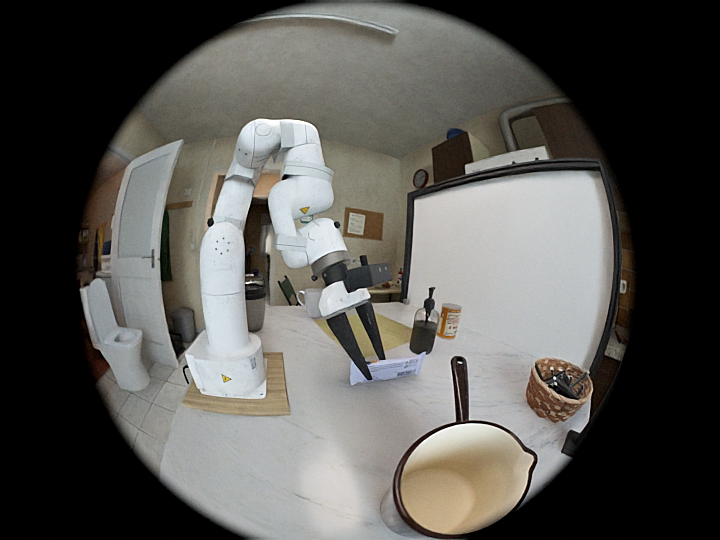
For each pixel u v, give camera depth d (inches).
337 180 81.52
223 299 8.52
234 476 2.99
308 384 12.05
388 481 4.40
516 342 16.22
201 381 7.66
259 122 7.42
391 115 52.16
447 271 29.19
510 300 17.95
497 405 8.24
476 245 23.40
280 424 7.64
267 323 22.44
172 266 57.17
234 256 8.76
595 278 5.76
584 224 6.65
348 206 85.70
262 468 4.21
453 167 43.20
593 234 5.52
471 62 12.76
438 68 21.00
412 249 38.17
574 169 5.52
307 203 11.53
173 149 25.20
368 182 87.16
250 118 47.35
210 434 4.84
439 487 3.40
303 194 11.07
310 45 15.53
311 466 5.15
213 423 5.73
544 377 8.45
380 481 4.44
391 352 18.11
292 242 11.74
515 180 15.22
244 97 32.72
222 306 8.50
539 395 5.87
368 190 87.88
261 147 8.39
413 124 55.73
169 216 52.08
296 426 7.78
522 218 15.56
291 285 73.99
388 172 90.10
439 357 16.78
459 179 23.96
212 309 8.23
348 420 8.86
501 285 19.43
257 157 9.20
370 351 18.10
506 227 18.18
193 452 2.95
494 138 34.98
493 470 2.43
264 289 19.67
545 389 5.45
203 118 34.04
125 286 24.91
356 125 61.94
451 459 4.34
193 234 59.90
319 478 4.47
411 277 38.50
